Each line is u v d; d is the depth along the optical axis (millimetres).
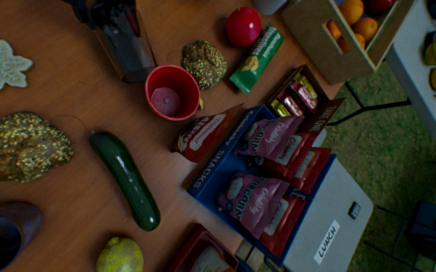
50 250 374
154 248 445
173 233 462
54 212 377
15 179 349
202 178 455
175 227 464
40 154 345
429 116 979
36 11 377
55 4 389
